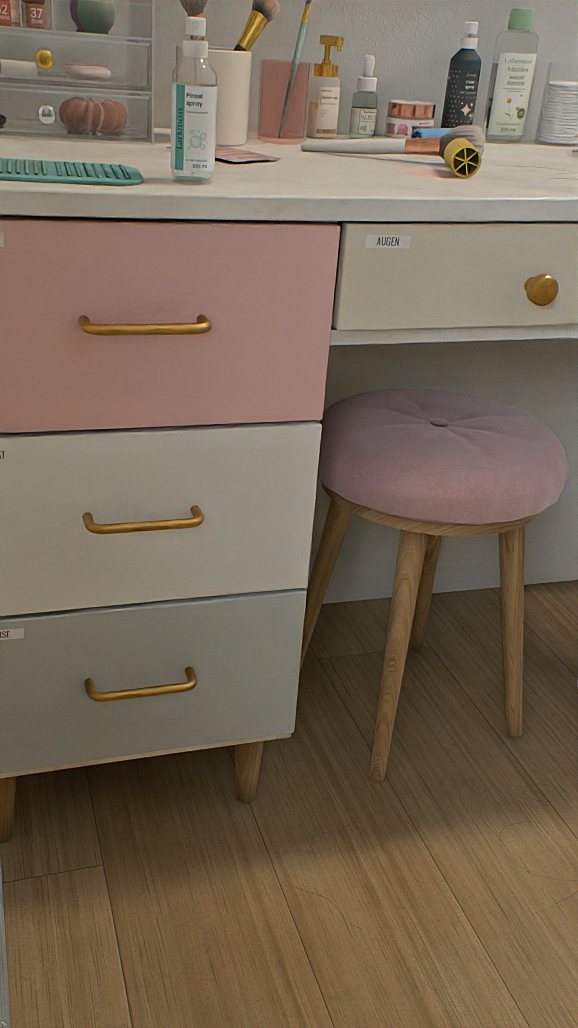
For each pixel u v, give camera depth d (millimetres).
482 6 1426
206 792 1337
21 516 1012
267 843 1264
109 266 931
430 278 1026
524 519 1262
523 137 1522
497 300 1057
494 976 1118
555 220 1030
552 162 1270
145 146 1178
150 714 1160
